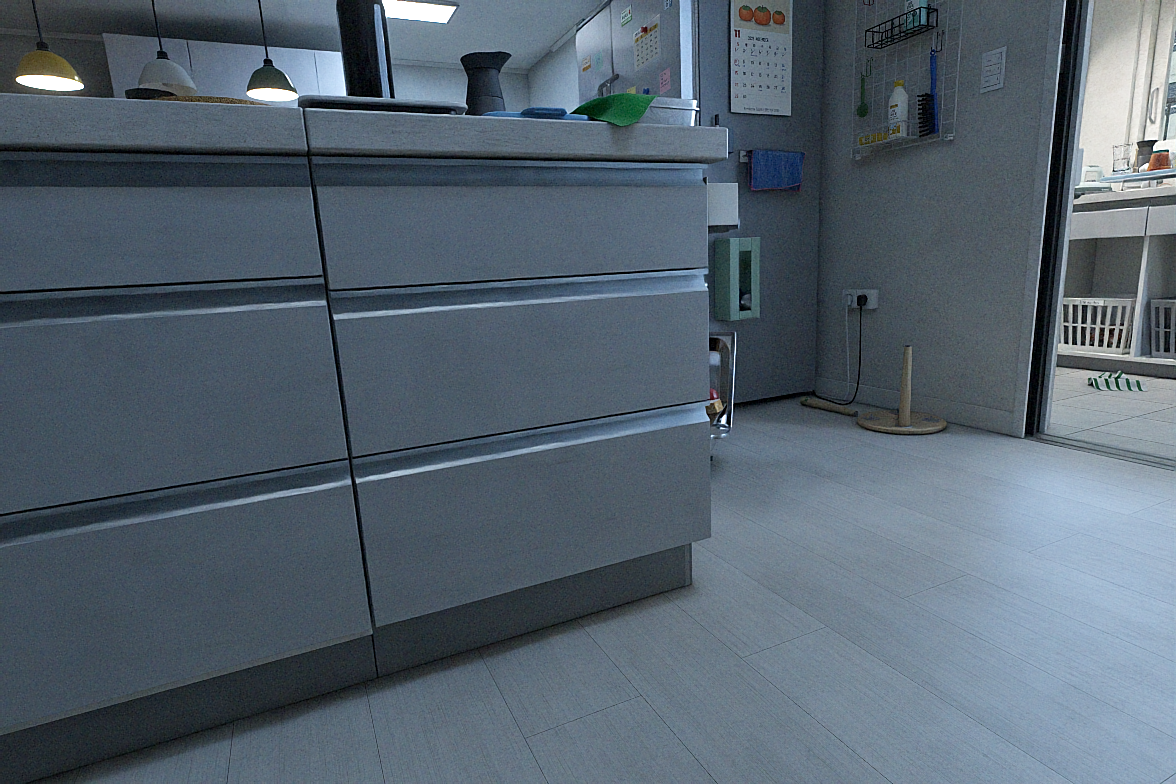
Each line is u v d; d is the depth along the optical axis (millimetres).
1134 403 2514
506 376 982
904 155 2414
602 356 1046
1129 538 1397
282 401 854
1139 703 904
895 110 2314
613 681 1012
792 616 1167
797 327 2823
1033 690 941
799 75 2600
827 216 2791
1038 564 1306
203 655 866
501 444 1013
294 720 962
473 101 1112
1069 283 3371
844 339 2798
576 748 876
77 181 731
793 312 2799
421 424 939
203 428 820
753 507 1681
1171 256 2980
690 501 1175
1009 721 883
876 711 916
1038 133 1987
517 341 980
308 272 841
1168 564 1279
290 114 785
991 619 1124
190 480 824
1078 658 1008
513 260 956
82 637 803
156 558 823
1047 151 1957
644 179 1038
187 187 770
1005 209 2108
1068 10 1905
